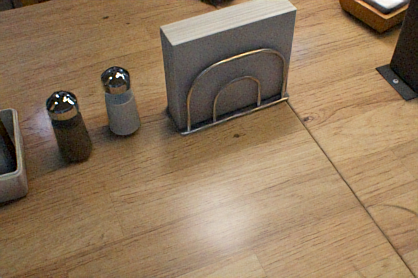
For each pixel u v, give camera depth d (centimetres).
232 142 58.5
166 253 48.9
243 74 57.7
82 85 65.3
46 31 73.3
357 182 54.5
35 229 50.8
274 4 54.9
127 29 73.4
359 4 71.4
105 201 53.1
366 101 63.0
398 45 63.7
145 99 63.5
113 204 52.8
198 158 56.9
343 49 70.0
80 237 50.2
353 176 55.1
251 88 60.0
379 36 71.9
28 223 51.3
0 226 51.1
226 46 53.5
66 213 52.1
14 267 48.0
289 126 60.2
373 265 47.9
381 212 51.9
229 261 48.3
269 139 58.8
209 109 59.2
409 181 54.5
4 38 72.2
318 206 52.5
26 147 58.2
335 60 68.4
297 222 51.2
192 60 52.7
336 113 61.6
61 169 56.0
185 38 50.9
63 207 52.6
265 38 55.3
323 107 62.3
